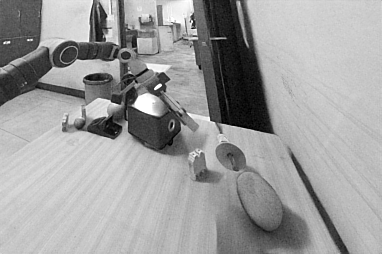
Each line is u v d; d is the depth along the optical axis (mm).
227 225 265
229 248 239
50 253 240
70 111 1746
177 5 8409
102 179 351
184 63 3499
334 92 213
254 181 286
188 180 342
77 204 304
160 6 6151
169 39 4884
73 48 291
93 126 501
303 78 293
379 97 149
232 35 1448
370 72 154
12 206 305
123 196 315
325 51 217
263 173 351
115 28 1986
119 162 392
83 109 569
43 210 296
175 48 5398
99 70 1998
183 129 501
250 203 264
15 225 276
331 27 197
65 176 361
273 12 389
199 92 2085
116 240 252
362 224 203
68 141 468
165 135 427
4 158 1156
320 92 246
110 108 563
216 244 243
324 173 277
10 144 1291
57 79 2276
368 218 190
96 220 278
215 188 324
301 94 313
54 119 1610
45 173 370
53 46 277
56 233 263
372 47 148
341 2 175
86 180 350
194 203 299
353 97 181
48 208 299
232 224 266
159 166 377
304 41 267
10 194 327
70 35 2291
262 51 566
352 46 170
